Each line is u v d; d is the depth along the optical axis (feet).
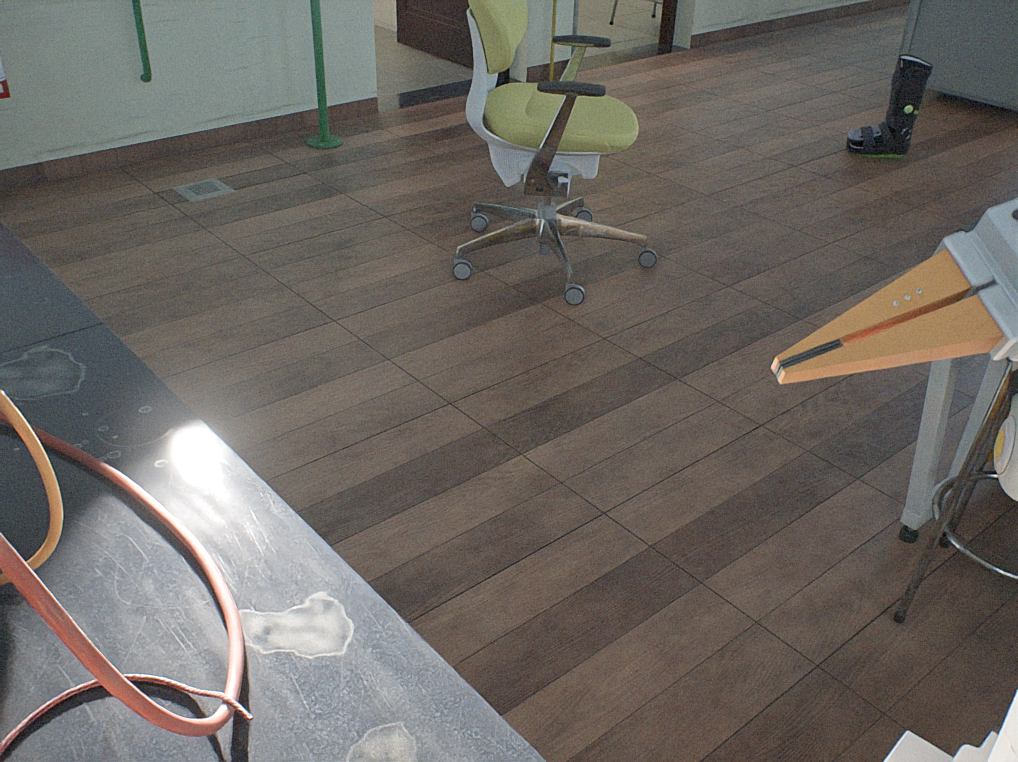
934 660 6.534
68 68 12.881
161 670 2.524
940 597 7.036
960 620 6.850
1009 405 6.644
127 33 13.173
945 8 16.783
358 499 7.790
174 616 2.683
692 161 14.685
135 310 10.320
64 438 3.361
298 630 2.652
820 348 1.540
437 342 9.922
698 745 5.916
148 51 13.449
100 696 2.449
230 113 14.595
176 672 2.520
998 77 16.487
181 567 2.844
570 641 6.591
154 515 3.035
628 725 6.026
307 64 15.065
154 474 3.207
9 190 13.018
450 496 7.853
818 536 7.561
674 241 12.192
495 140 10.470
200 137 14.441
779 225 12.709
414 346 9.843
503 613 6.791
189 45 13.776
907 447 8.592
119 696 1.916
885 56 20.455
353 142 15.003
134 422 3.452
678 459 8.354
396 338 9.969
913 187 14.011
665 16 20.538
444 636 6.599
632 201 13.273
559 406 8.994
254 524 3.012
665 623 6.752
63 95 12.982
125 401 3.561
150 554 2.887
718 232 12.464
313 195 13.155
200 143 14.480
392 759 2.318
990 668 6.488
